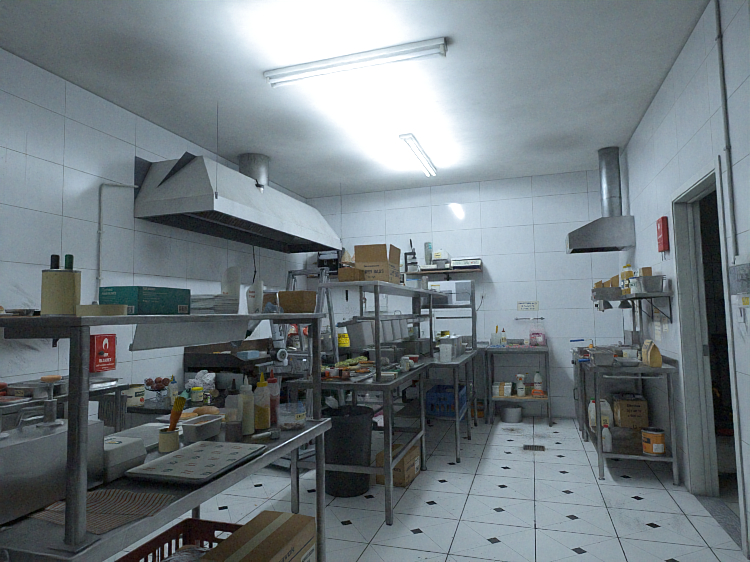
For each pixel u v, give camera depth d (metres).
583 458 4.275
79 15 2.731
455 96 3.853
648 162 4.227
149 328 1.492
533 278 6.113
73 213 3.482
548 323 6.025
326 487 3.537
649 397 4.568
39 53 3.112
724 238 2.634
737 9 2.380
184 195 3.876
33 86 3.236
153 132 4.267
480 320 6.280
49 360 3.264
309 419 2.053
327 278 4.457
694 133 3.055
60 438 1.187
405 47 3.084
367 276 3.605
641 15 2.835
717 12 2.590
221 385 4.368
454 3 2.691
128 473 1.352
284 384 4.870
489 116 4.262
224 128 4.415
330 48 3.121
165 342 1.571
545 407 5.974
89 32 2.895
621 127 4.582
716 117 2.696
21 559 0.941
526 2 2.695
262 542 1.735
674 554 2.582
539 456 4.359
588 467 4.029
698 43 2.920
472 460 4.280
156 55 3.164
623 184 5.356
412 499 3.414
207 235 4.926
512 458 4.315
